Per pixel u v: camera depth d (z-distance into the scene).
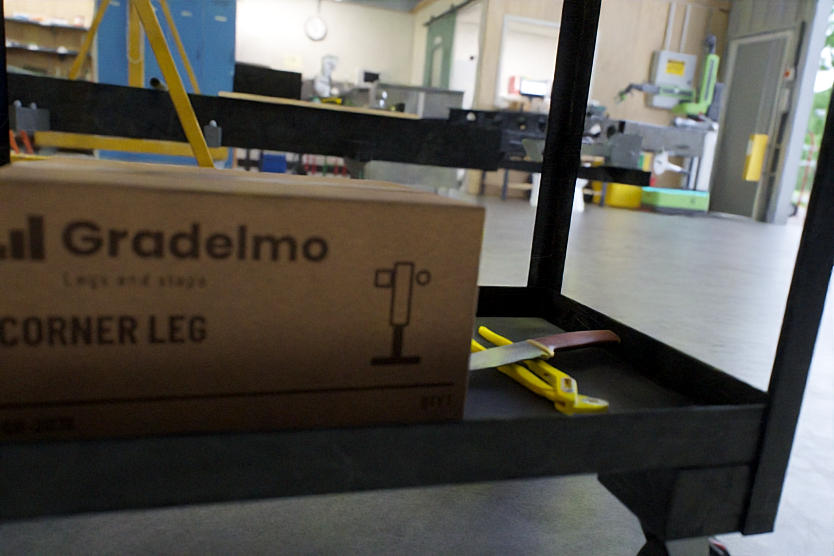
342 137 2.663
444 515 0.729
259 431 0.370
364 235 0.444
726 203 7.423
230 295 0.421
